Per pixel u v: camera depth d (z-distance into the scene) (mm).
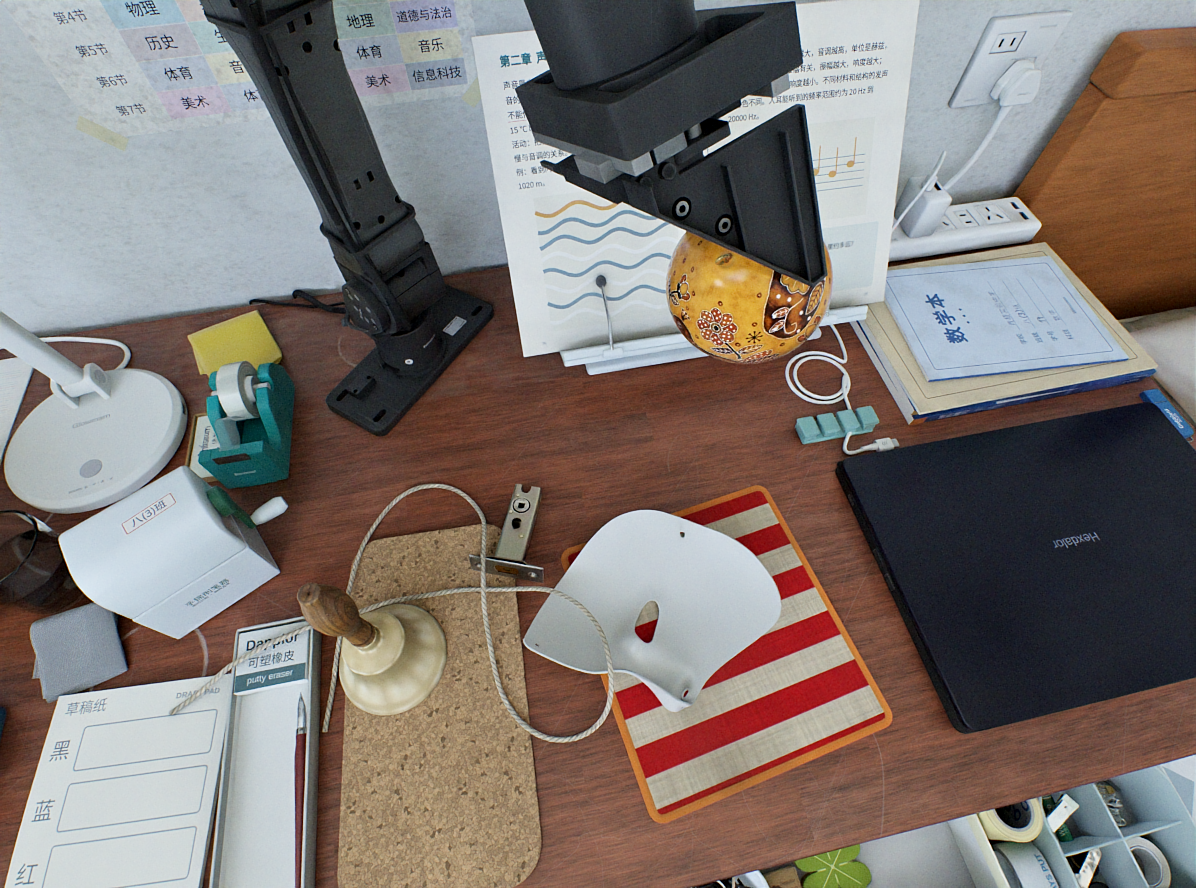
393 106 533
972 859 477
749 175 223
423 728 437
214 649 471
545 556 510
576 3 190
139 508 412
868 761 427
